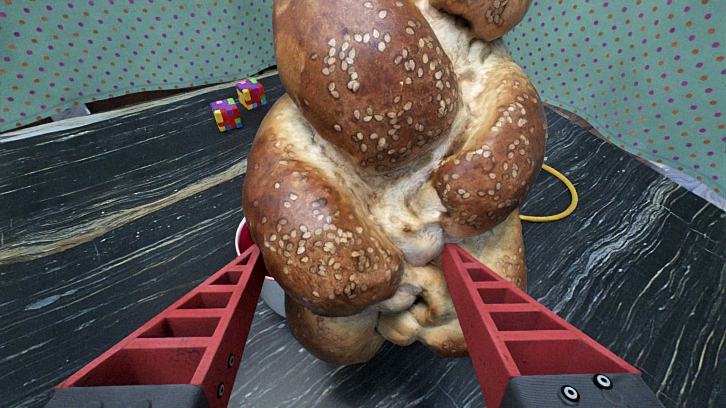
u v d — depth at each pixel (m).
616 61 0.491
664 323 0.322
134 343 0.094
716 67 0.397
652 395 0.083
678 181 1.790
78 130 0.485
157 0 0.478
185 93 0.563
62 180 0.417
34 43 0.456
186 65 0.552
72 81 0.506
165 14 0.493
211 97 0.558
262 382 0.274
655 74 0.442
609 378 0.086
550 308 0.328
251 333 0.300
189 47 0.536
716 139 0.434
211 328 0.107
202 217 0.386
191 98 0.554
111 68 0.520
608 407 0.080
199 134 0.490
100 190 0.408
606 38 0.491
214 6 0.513
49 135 0.474
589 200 0.431
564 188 0.444
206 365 0.088
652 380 0.287
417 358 0.291
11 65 0.447
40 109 0.493
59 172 0.426
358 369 0.283
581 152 0.499
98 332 0.295
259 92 0.531
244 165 0.449
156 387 0.082
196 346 0.094
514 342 0.098
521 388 0.084
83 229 0.368
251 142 0.482
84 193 0.404
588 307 0.330
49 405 0.078
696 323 0.324
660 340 0.311
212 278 0.120
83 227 0.370
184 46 0.532
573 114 2.198
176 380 0.100
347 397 0.269
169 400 0.079
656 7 0.429
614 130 0.511
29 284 0.322
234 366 0.106
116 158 0.448
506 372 0.088
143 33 0.502
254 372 0.278
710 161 0.448
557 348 0.100
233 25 0.545
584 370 0.099
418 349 0.296
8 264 0.336
